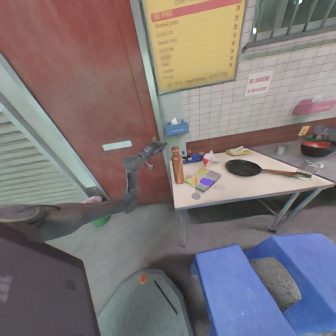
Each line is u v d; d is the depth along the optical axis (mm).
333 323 330
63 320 153
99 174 1083
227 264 465
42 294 153
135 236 1046
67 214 310
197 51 635
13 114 739
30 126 820
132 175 490
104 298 703
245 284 406
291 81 750
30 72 627
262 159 776
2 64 592
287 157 745
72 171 1083
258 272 695
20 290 135
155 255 875
